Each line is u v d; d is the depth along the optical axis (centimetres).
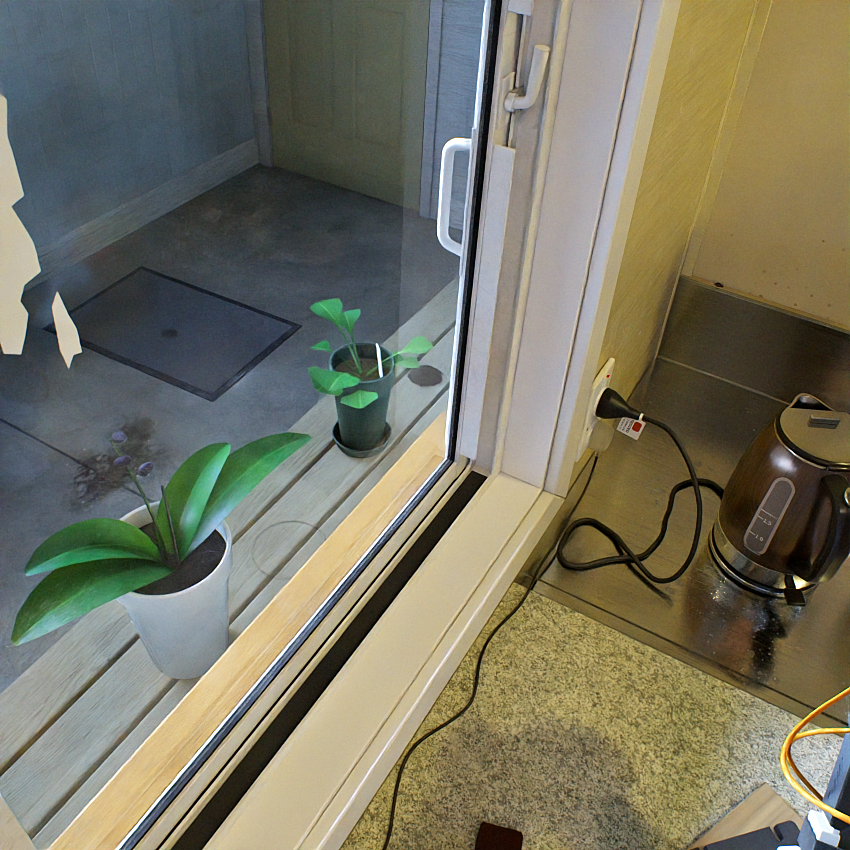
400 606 87.3
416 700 80.0
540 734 90.2
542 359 89.9
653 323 130.7
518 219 80.3
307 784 72.6
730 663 99.2
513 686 94.4
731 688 95.6
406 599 88.0
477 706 92.3
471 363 88.8
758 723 92.4
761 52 111.2
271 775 73.0
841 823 63.4
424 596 88.5
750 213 124.2
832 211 118.0
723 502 108.0
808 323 127.8
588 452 122.2
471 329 86.1
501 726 90.7
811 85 110.3
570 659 97.5
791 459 96.2
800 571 98.5
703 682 96.0
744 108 116.3
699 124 104.5
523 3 64.6
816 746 90.5
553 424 94.4
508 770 86.9
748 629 103.1
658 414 133.4
